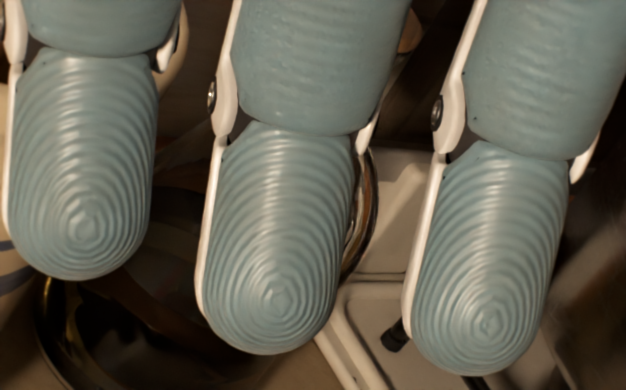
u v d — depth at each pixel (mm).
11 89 132
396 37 135
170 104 538
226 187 139
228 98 138
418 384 561
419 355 576
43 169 128
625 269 523
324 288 140
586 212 559
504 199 133
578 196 582
